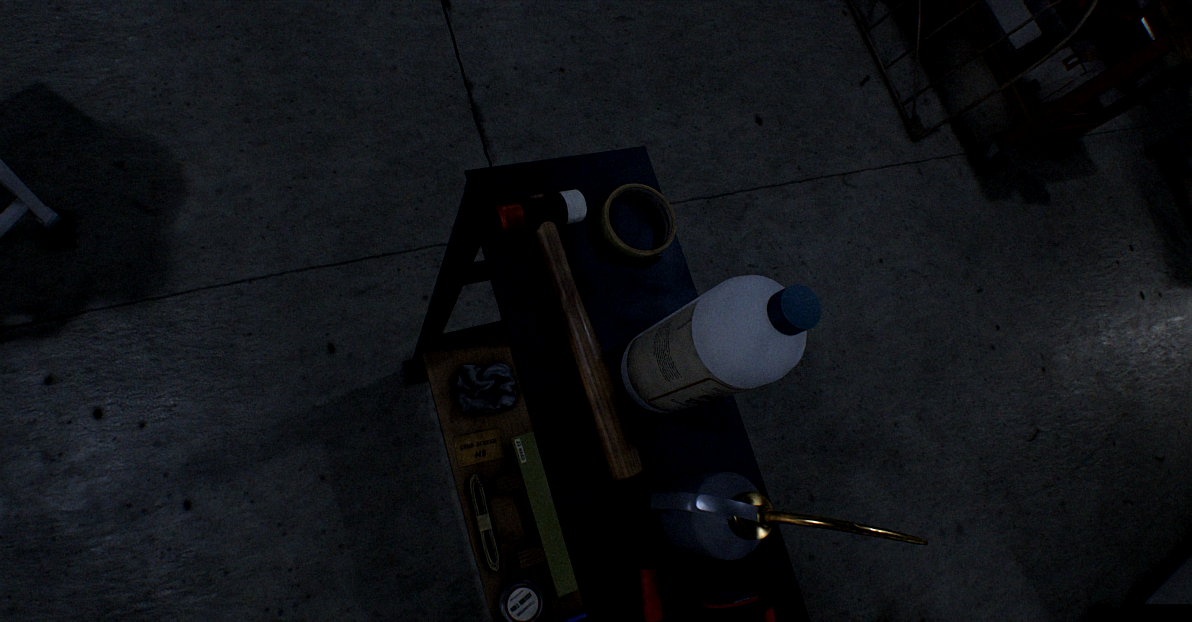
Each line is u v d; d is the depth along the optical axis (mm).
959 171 2510
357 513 1483
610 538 609
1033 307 2415
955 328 2242
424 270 1711
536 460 1305
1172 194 3072
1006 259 2444
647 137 2073
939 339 2202
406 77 1870
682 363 533
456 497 1563
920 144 2481
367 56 1852
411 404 1597
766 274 2053
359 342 1603
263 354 1524
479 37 1991
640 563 610
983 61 2813
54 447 1318
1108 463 2307
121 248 1489
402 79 1864
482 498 1265
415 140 1818
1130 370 2513
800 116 2315
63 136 1517
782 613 638
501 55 1996
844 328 2084
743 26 2369
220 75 1697
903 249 2276
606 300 684
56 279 1420
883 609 1822
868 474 1945
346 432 1530
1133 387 2489
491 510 1276
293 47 1789
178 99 1641
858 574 1832
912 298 2218
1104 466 2295
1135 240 2808
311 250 1635
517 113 1949
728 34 2331
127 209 1520
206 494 1394
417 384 1616
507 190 687
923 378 2127
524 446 1306
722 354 483
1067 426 2287
